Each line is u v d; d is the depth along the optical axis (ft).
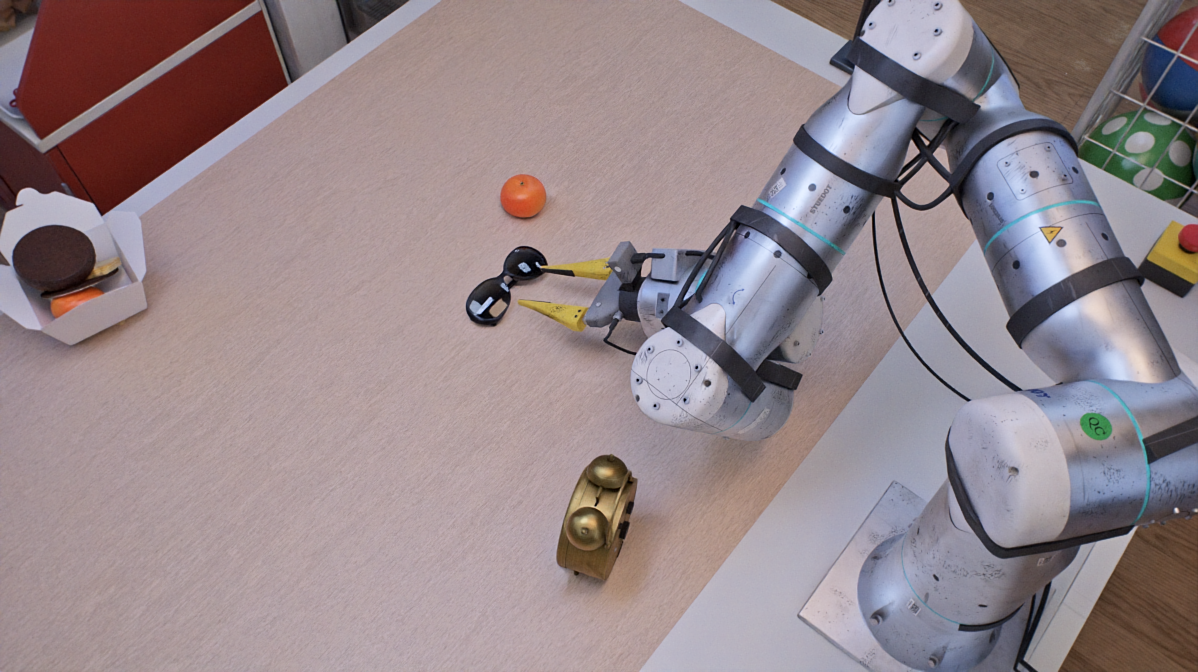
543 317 4.260
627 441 3.945
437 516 3.762
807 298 3.135
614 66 5.109
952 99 2.934
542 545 3.705
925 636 3.319
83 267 3.980
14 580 3.606
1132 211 4.633
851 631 3.517
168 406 4.001
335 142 4.794
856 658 3.470
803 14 8.975
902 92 2.872
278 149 4.764
